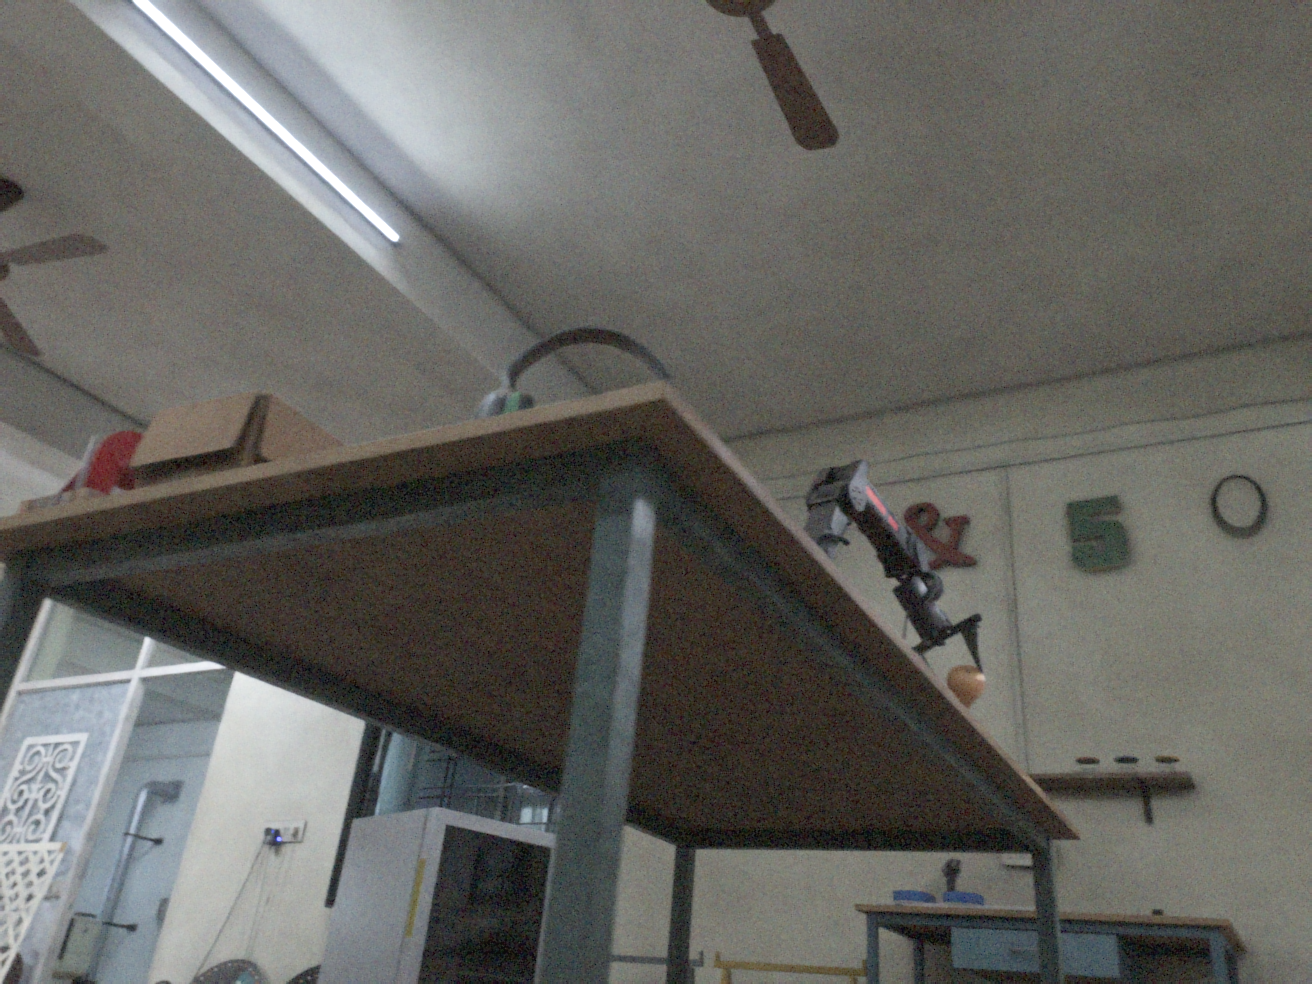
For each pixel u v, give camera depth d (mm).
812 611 1348
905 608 2035
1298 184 3776
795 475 5314
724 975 4203
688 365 5022
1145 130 3613
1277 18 3220
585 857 845
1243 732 3969
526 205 4153
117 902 10852
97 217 4453
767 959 4380
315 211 3781
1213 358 4624
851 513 1857
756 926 4456
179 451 1266
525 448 1050
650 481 1009
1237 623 4134
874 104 3593
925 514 4906
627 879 4802
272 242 3923
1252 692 4012
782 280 4421
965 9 3260
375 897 3236
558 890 843
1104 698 4227
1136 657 4240
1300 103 3479
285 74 3697
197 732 11839
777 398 5214
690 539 1110
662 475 1041
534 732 2036
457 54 3555
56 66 3287
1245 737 3960
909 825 2492
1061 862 4050
